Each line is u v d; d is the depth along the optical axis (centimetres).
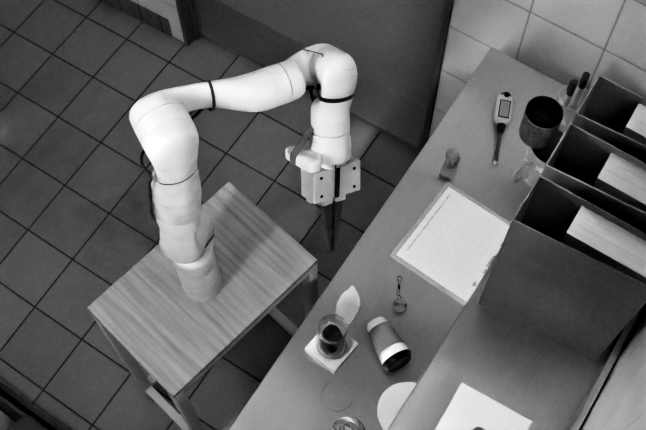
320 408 191.4
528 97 222.1
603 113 133.0
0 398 251.1
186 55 338.9
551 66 232.3
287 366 195.4
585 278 120.2
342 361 193.5
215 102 154.3
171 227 175.1
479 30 237.7
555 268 122.3
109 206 313.5
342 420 189.0
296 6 289.5
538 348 141.7
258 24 311.6
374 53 285.7
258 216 223.1
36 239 308.9
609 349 141.3
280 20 301.7
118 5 346.5
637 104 126.9
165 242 183.1
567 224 125.8
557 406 137.8
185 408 217.6
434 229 207.4
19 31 346.1
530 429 136.4
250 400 192.5
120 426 281.5
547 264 122.6
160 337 210.8
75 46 342.2
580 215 119.3
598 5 205.1
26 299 299.8
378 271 204.0
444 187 212.0
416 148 317.8
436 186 212.5
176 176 156.6
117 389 286.5
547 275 125.2
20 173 319.8
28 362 290.7
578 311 129.1
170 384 206.1
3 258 306.2
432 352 195.9
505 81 224.2
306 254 218.7
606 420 112.9
